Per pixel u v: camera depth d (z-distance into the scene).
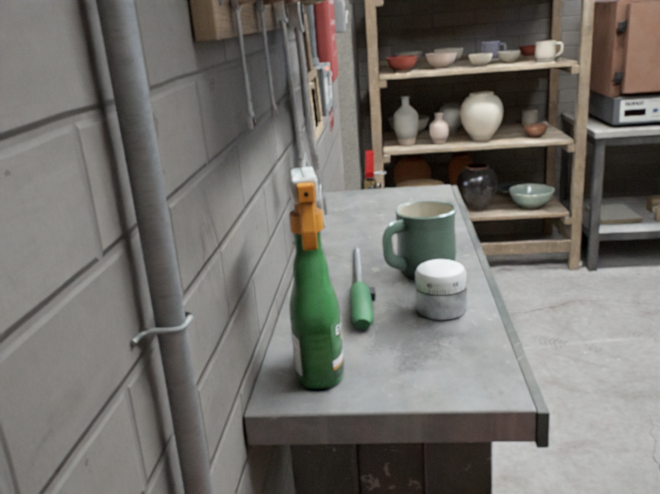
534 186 3.438
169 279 0.392
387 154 3.210
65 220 0.318
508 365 0.693
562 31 3.511
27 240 0.284
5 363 0.265
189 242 0.505
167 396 0.444
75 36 0.337
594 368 2.441
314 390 0.675
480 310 0.821
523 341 2.668
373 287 0.877
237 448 0.624
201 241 0.537
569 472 1.924
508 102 3.651
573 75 3.579
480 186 3.260
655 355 2.498
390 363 0.715
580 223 3.231
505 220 3.875
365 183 1.820
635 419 2.138
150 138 0.367
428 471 0.689
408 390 0.662
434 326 0.789
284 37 0.811
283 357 0.745
